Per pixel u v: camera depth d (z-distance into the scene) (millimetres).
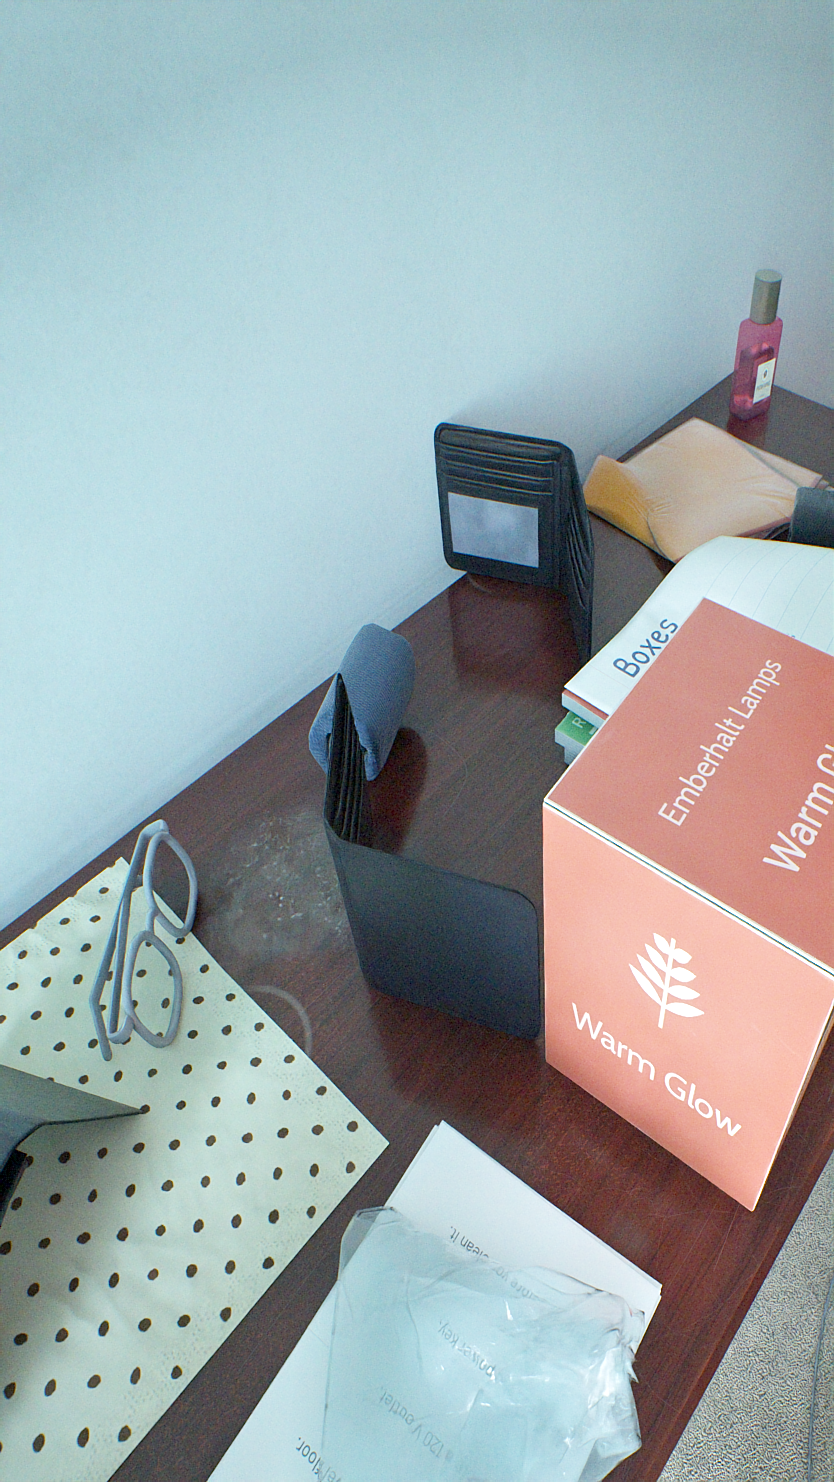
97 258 397
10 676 446
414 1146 412
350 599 617
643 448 784
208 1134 413
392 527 620
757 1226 392
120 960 433
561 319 672
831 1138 420
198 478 484
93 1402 348
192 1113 419
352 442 559
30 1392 350
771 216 857
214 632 536
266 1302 371
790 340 1007
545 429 713
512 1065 436
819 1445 1180
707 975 313
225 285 450
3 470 403
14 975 463
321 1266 380
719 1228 391
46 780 486
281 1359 359
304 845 517
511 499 620
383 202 504
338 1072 433
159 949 444
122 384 429
